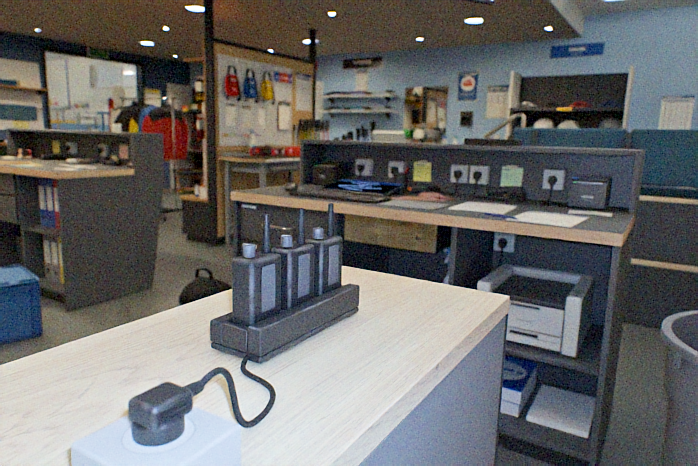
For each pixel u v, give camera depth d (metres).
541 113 6.644
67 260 3.228
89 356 0.606
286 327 0.620
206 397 0.519
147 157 3.628
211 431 0.387
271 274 0.619
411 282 0.945
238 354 0.602
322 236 0.722
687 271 3.141
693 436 1.192
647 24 5.948
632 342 3.035
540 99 6.628
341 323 0.731
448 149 2.571
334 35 6.562
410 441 0.568
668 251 3.202
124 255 3.562
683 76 5.839
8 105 7.135
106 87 11.290
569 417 1.963
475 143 2.388
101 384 0.541
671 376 1.257
